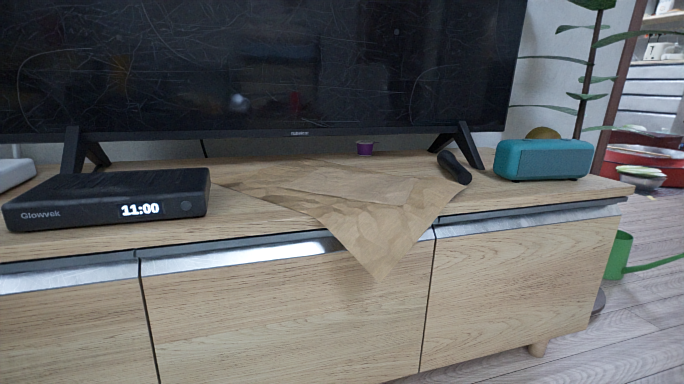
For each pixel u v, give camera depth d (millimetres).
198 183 433
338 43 608
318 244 459
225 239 412
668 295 1007
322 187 541
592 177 649
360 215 443
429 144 977
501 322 614
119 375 423
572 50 1024
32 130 514
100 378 417
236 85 579
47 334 381
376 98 662
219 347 454
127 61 523
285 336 480
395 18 624
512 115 1033
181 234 387
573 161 597
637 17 1048
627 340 823
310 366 511
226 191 518
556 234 584
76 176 449
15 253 343
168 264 404
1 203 449
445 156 668
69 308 380
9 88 491
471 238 528
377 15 613
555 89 1051
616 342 816
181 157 789
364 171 648
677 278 1098
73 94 515
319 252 455
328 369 524
